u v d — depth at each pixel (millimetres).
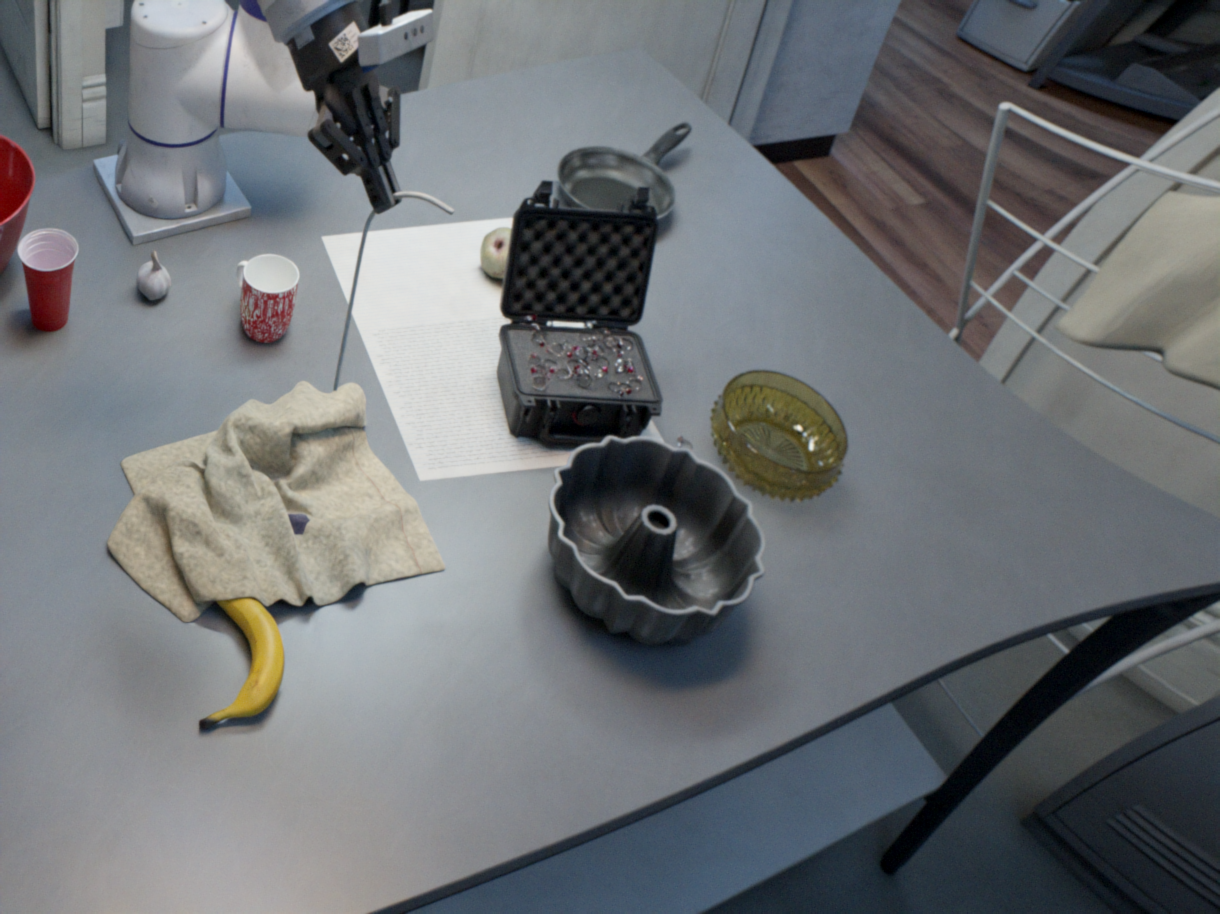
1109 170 3405
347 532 1473
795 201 1966
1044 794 2094
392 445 1619
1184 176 1629
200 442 1626
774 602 1423
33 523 1548
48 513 1559
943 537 1476
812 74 3259
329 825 1258
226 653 1404
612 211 1589
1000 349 2373
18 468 1615
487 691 1359
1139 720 2195
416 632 1416
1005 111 1794
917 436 1597
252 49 1768
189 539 1476
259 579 1458
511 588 1454
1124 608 1415
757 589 1437
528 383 1583
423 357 1732
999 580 1426
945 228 3253
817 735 1322
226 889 1216
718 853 1820
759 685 1347
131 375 1731
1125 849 1911
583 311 1643
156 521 1510
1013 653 2297
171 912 1202
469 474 1578
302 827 1257
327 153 1114
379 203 1129
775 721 1315
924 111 3676
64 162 3570
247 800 1279
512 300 1655
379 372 1715
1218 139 2041
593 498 1507
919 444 1586
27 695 1375
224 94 1803
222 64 1787
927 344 1723
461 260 1877
